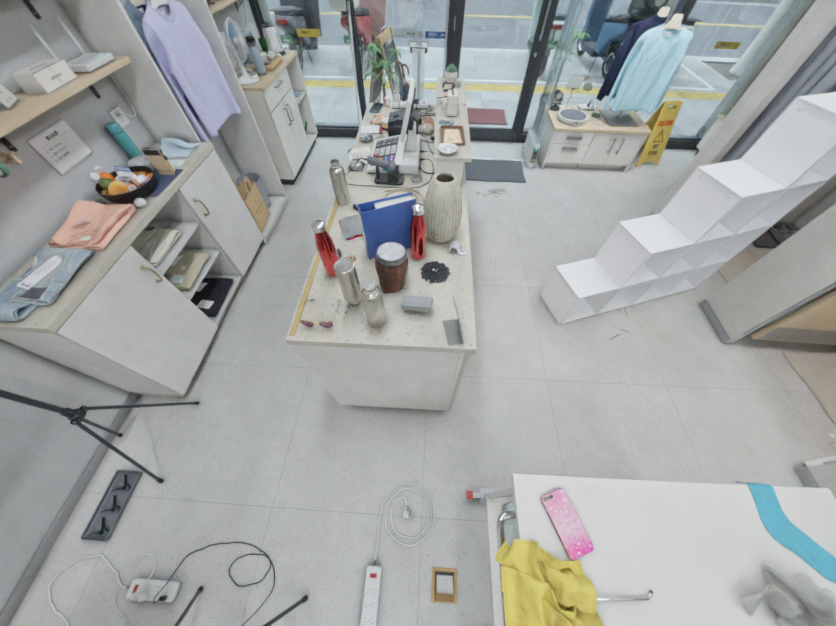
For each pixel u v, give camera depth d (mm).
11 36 1209
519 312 2242
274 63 2636
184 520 1501
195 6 1816
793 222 2766
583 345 2085
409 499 1561
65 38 1394
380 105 2188
